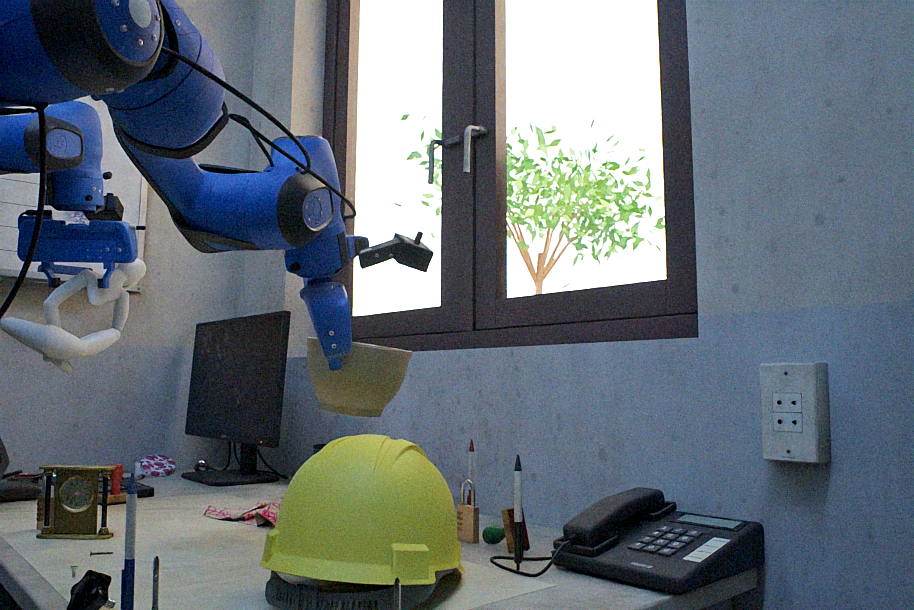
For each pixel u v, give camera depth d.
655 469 1.055
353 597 0.698
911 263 0.818
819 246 0.900
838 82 0.895
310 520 0.727
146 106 0.643
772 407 0.892
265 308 2.019
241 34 2.184
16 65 0.484
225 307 2.089
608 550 0.895
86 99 1.863
